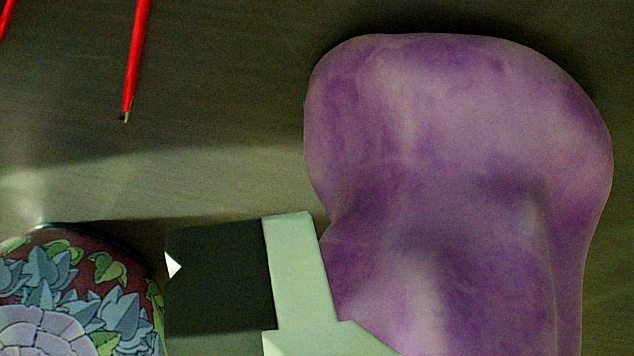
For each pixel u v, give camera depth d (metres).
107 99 0.228
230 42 0.194
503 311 0.141
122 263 0.309
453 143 0.160
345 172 0.180
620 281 0.269
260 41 0.192
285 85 0.206
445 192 0.156
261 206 0.269
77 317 0.267
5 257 0.284
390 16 0.175
